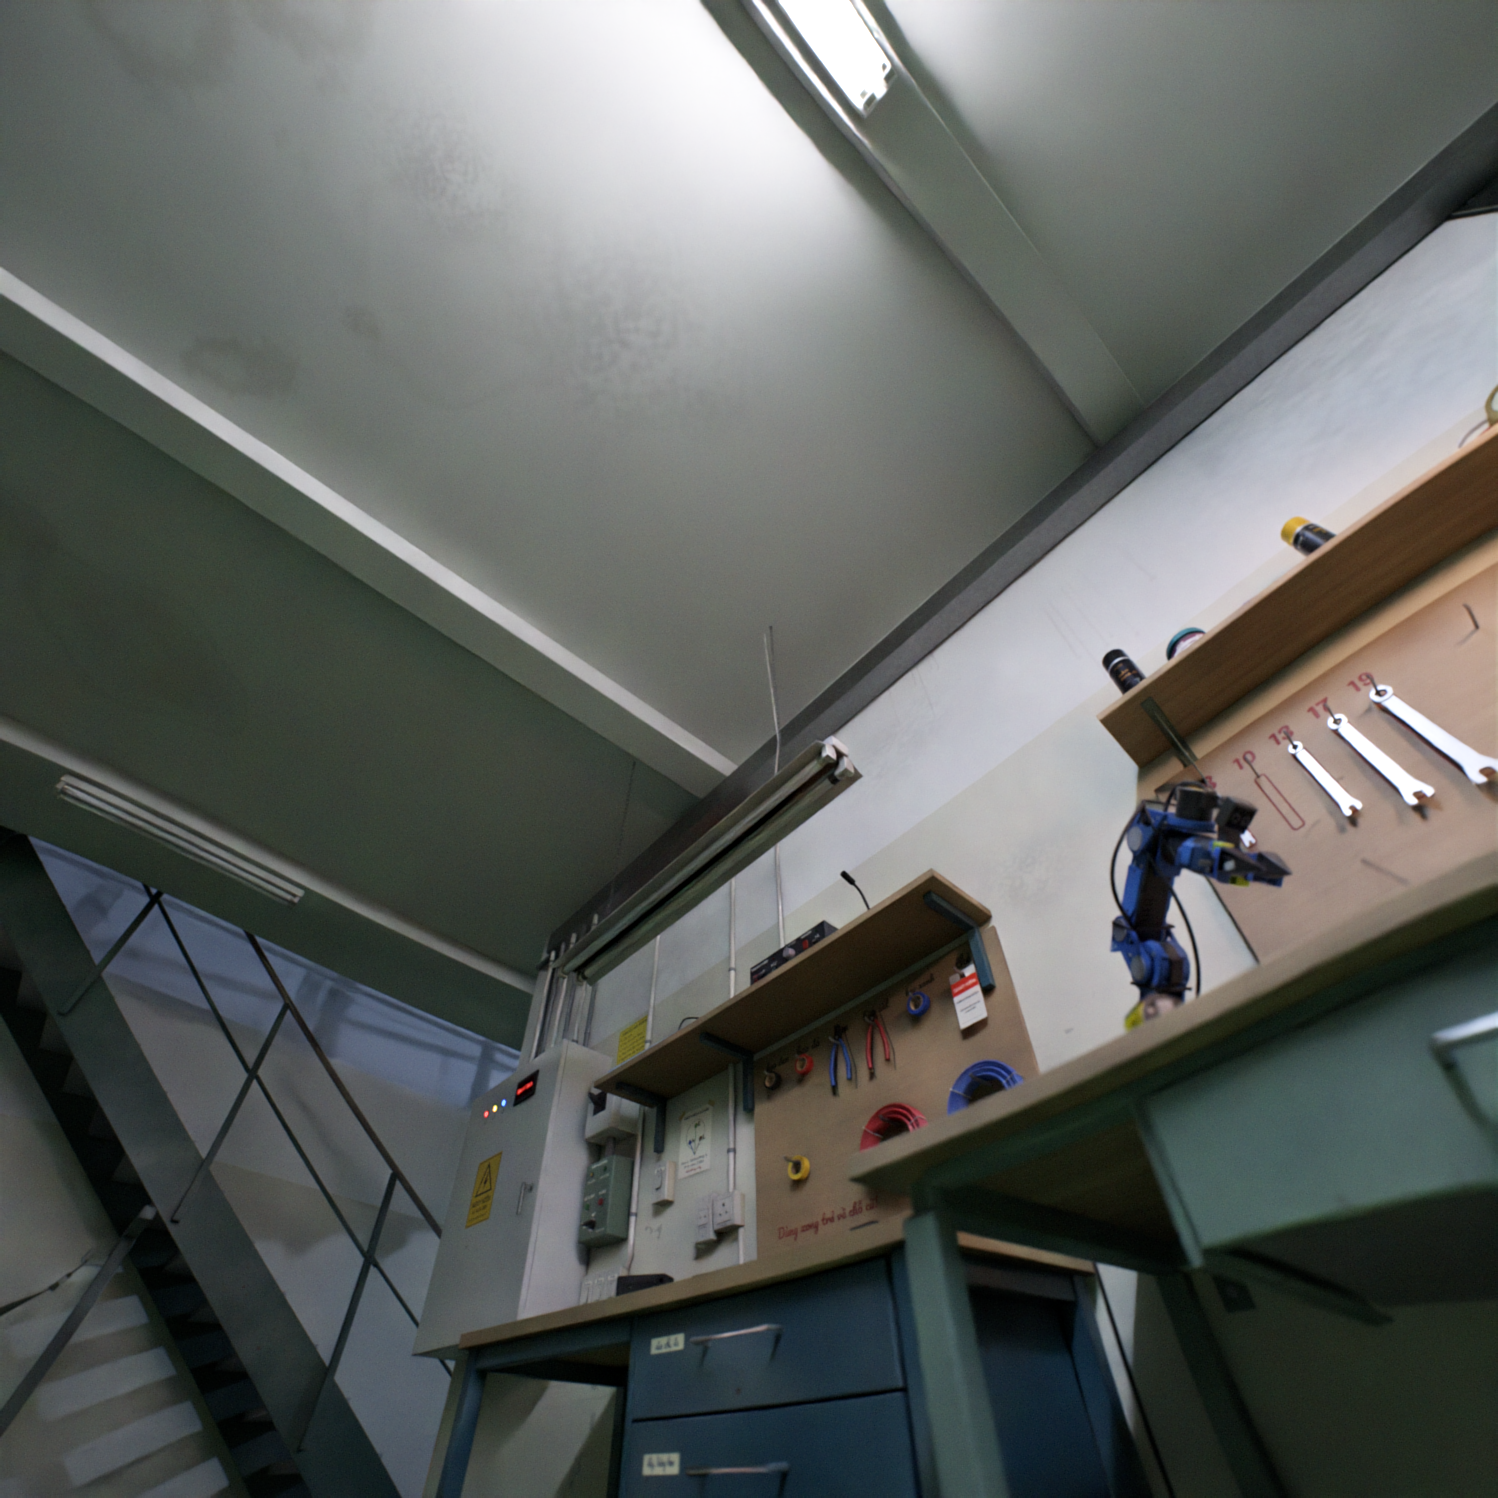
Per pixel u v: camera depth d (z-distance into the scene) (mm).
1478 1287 558
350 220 1737
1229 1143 453
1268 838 1151
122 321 1870
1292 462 1530
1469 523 1098
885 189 1735
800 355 2034
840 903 2058
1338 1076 423
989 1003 1457
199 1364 3296
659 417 2150
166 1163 3031
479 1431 1979
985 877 1678
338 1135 4407
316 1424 2843
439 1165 4766
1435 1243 460
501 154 1659
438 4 1482
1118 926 1053
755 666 2767
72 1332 2810
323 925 3812
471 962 3869
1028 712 1854
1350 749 1105
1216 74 1580
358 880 3556
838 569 2507
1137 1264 840
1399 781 1001
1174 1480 825
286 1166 4072
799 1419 789
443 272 1837
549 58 1540
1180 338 1969
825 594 2571
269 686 2756
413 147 1641
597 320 1950
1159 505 1837
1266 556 1466
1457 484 1054
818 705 2591
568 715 2900
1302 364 1657
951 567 2503
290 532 2214
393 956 3999
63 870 4115
